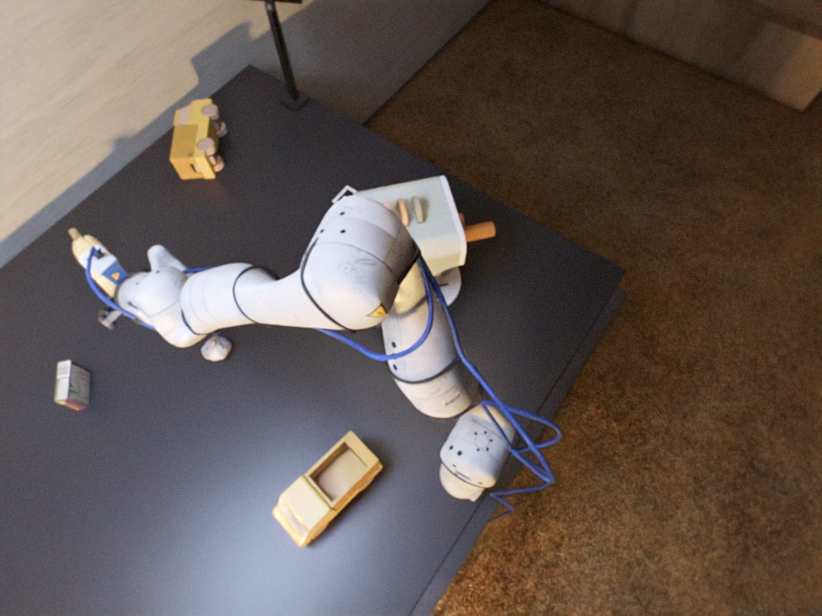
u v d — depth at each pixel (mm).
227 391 1121
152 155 1418
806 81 2325
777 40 2275
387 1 2078
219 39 1526
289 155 1410
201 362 1152
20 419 1102
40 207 1355
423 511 1008
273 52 1727
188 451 1067
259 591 953
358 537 990
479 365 1137
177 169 1341
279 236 1295
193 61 1494
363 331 1178
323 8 1807
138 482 1041
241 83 1535
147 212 1334
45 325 1198
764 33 2285
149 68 1394
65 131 1301
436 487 1028
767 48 2321
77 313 1210
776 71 2368
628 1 2534
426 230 959
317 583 957
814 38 2188
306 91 1971
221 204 1341
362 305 436
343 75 2104
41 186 1327
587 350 1152
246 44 1617
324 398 1111
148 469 1052
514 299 1207
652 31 2571
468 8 2652
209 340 1130
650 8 2497
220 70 1590
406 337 562
